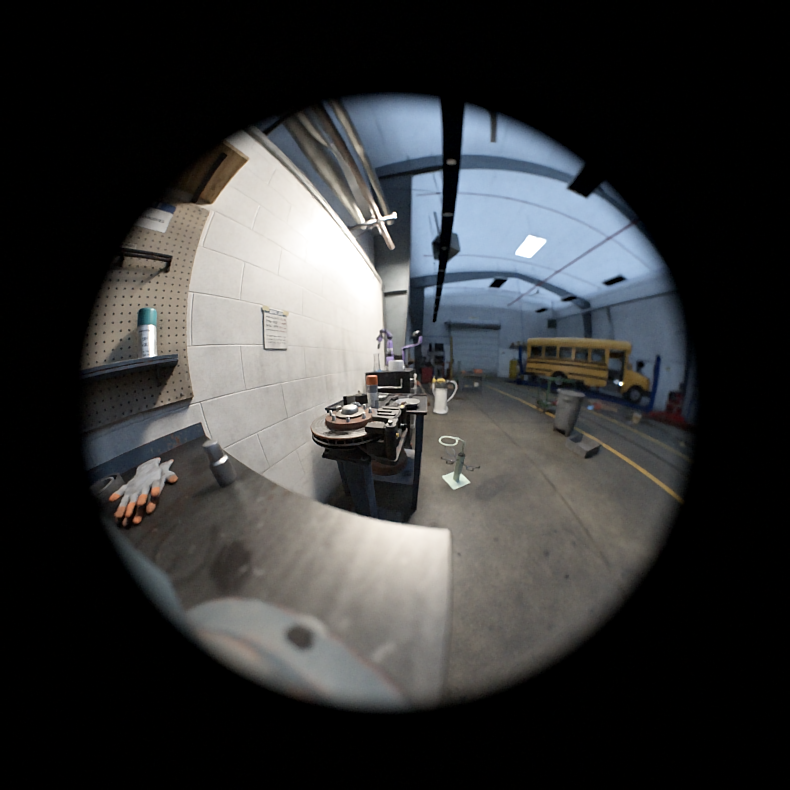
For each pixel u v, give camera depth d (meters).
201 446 0.234
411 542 0.109
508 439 1.792
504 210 1.979
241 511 0.115
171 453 0.165
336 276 1.011
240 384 0.460
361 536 0.117
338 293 1.086
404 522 0.874
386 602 0.057
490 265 5.619
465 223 3.095
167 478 0.093
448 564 0.082
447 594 0.058
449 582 0.067
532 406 3.133
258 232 0.311
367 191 0.646
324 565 0.083
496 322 9.603
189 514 0.073
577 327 5.894
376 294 2.003
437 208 2.588
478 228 3.210
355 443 0.458
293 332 0.719
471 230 3.402
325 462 1.057
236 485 0.154
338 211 0.921
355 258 1.253
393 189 1.422
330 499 1.076
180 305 0.162
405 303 2.249
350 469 0.625
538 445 1.495
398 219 1.720
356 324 1.477
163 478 0.087
